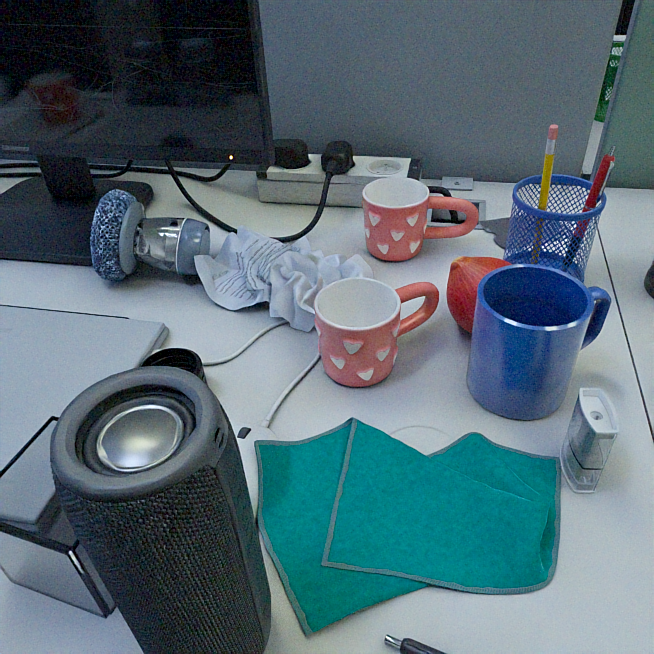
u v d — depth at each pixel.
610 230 0.678
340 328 0.459
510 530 0.374
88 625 0.362
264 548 0.395
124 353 0.529
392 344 0.487
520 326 0.410
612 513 0.402
